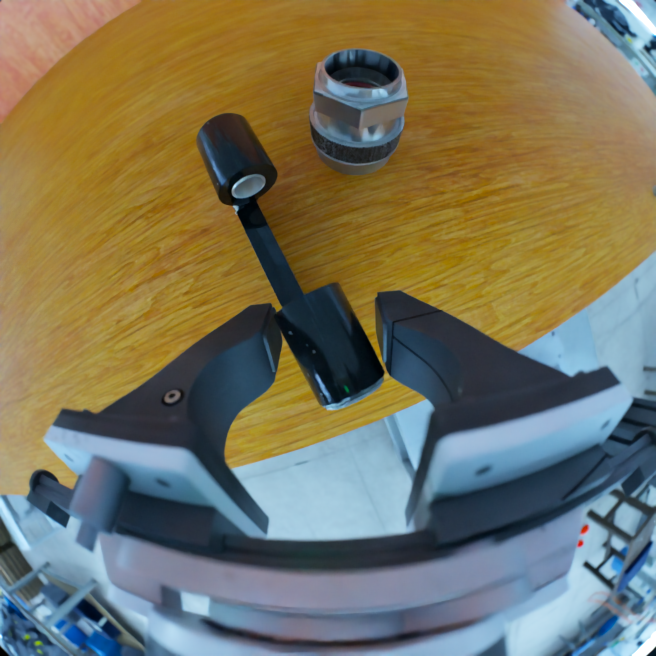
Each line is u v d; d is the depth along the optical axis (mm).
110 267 155
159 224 155
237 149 90
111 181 158
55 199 160
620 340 873
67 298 155
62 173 161
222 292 152
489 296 150
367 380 87
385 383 149
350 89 89
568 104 155
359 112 97
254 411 149
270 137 156
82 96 167
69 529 878
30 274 157
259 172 97
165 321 152
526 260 150
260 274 152
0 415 153
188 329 152
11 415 152
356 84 111
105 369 152
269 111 157
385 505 872
